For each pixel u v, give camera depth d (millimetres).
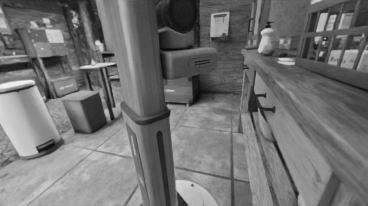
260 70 514
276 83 337
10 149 1611
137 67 380
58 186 1130
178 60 422
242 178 1092
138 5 338
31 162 1395
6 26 2619
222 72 2682
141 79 393
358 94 238
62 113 2456
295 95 251
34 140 1433
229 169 1175
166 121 462
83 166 1306
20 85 1311
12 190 1123
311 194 223
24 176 1242
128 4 329
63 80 3276
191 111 2192
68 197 1041
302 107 215
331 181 193
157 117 434
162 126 457
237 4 2242
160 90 435
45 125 1499
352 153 128
